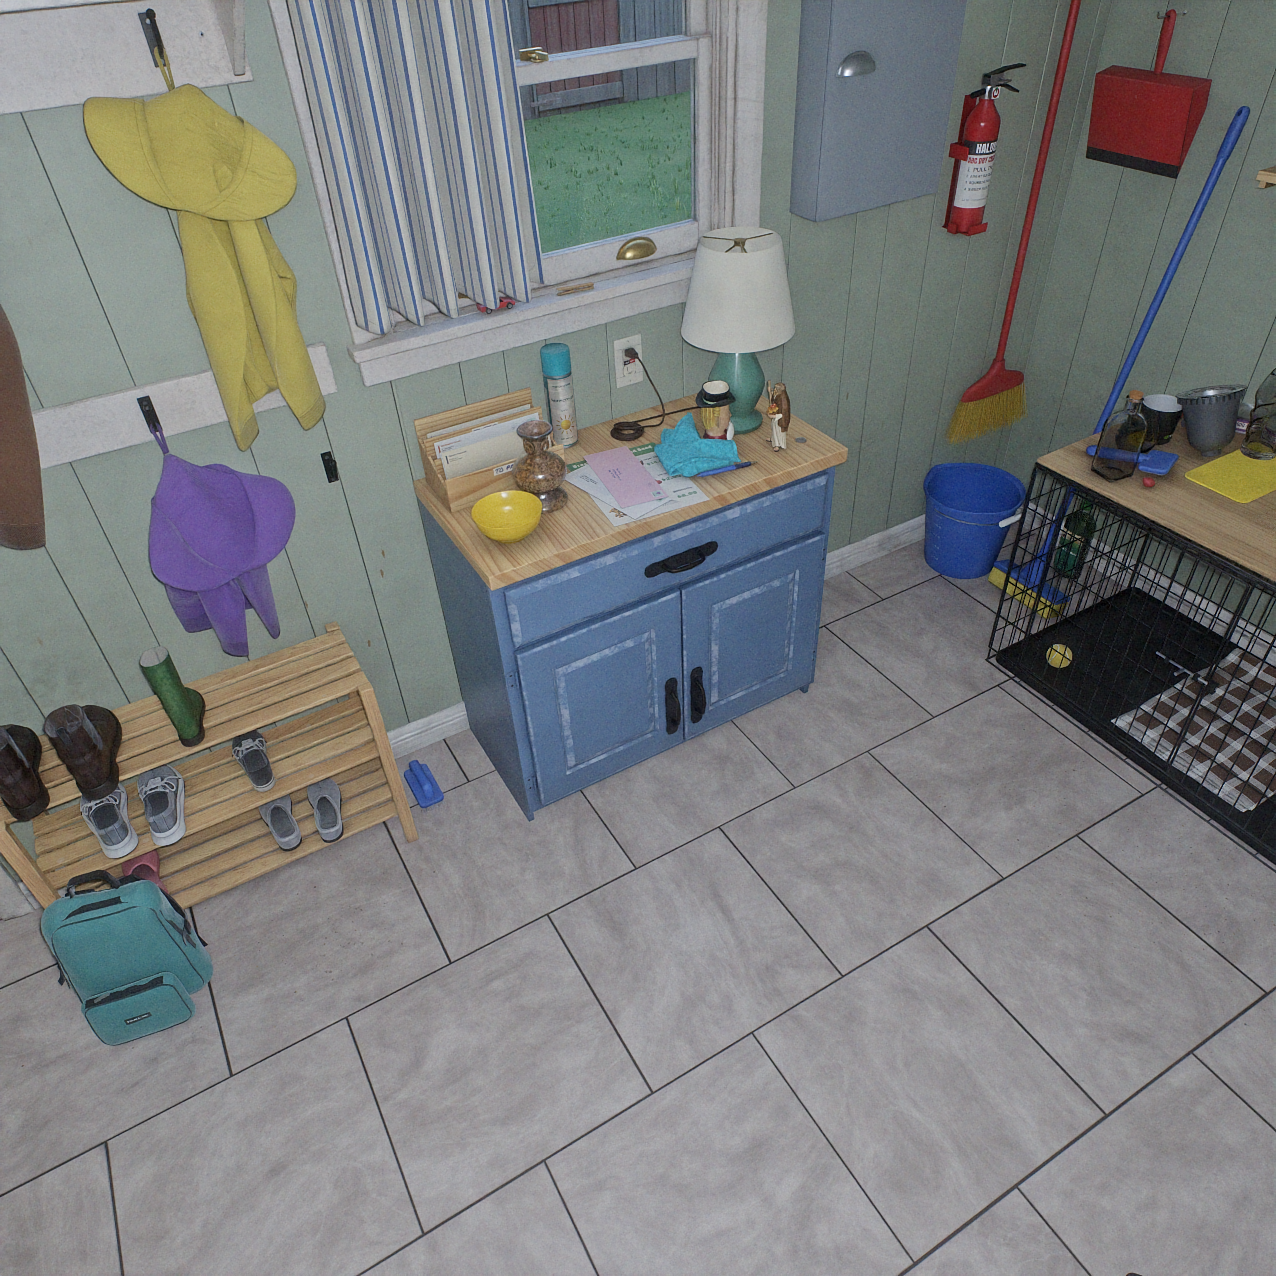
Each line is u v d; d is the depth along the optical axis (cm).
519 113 170.2
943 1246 160.2
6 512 160.8
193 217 155.0
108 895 182.2
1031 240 268.6
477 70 160.6
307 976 204.3
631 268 212.9
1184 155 231.0
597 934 208.5
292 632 216.7
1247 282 232.7
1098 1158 169.5
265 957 208.4
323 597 215.8
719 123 204.6
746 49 194.9
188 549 177.8
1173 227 243.4
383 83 162.6
